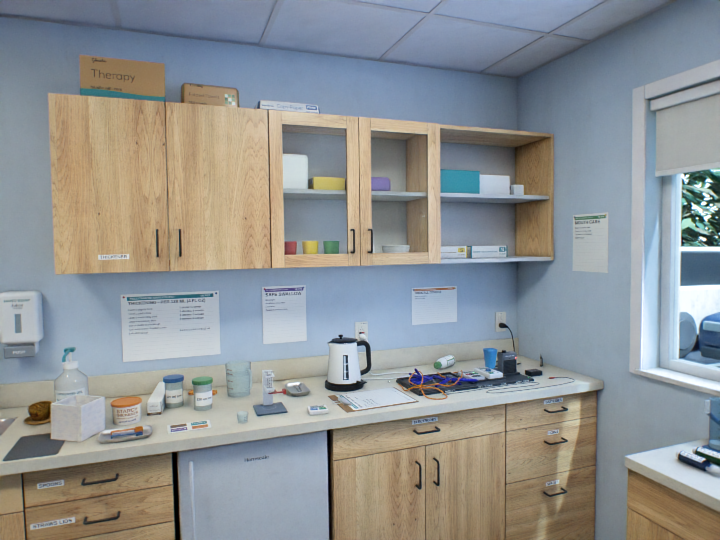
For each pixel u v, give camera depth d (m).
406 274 2.660
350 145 2.184
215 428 1.790
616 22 2.140
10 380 2.054
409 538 2.047
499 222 2.837
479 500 2.158
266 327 2.410
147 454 1.653
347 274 2.545
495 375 2.333
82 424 1.676
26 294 1.981
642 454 1.748
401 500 2.027
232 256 2.030
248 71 2.335
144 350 2.225
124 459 1.662
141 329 2.217
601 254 2.324
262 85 2.360
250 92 2.342
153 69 1.938
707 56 1.833
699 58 1.861
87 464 1.623
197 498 1.756
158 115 1.913
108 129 1.855
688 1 1.892
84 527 1.627
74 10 1.967
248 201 2.043
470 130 2.412
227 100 2.105
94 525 1.638
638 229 2.123
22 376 2.069
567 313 2.540
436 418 2.067
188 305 2.282
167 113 1.923
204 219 1.987
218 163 1.996
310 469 1.896
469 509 2.142
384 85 2.573
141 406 2.048
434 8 1.992
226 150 2.005
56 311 2.103
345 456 1.935
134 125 1.885
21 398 2.052
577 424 2.330
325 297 2.510
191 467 1.703
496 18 2.098
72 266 1.833
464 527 2.137
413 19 2.096
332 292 2.522
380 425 1.981
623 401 2.232
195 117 1.959
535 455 2.253
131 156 1.886
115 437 1.706
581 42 2.354
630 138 2.158
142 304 2.215
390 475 2.005
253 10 1.998
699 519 1.503
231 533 1.802
